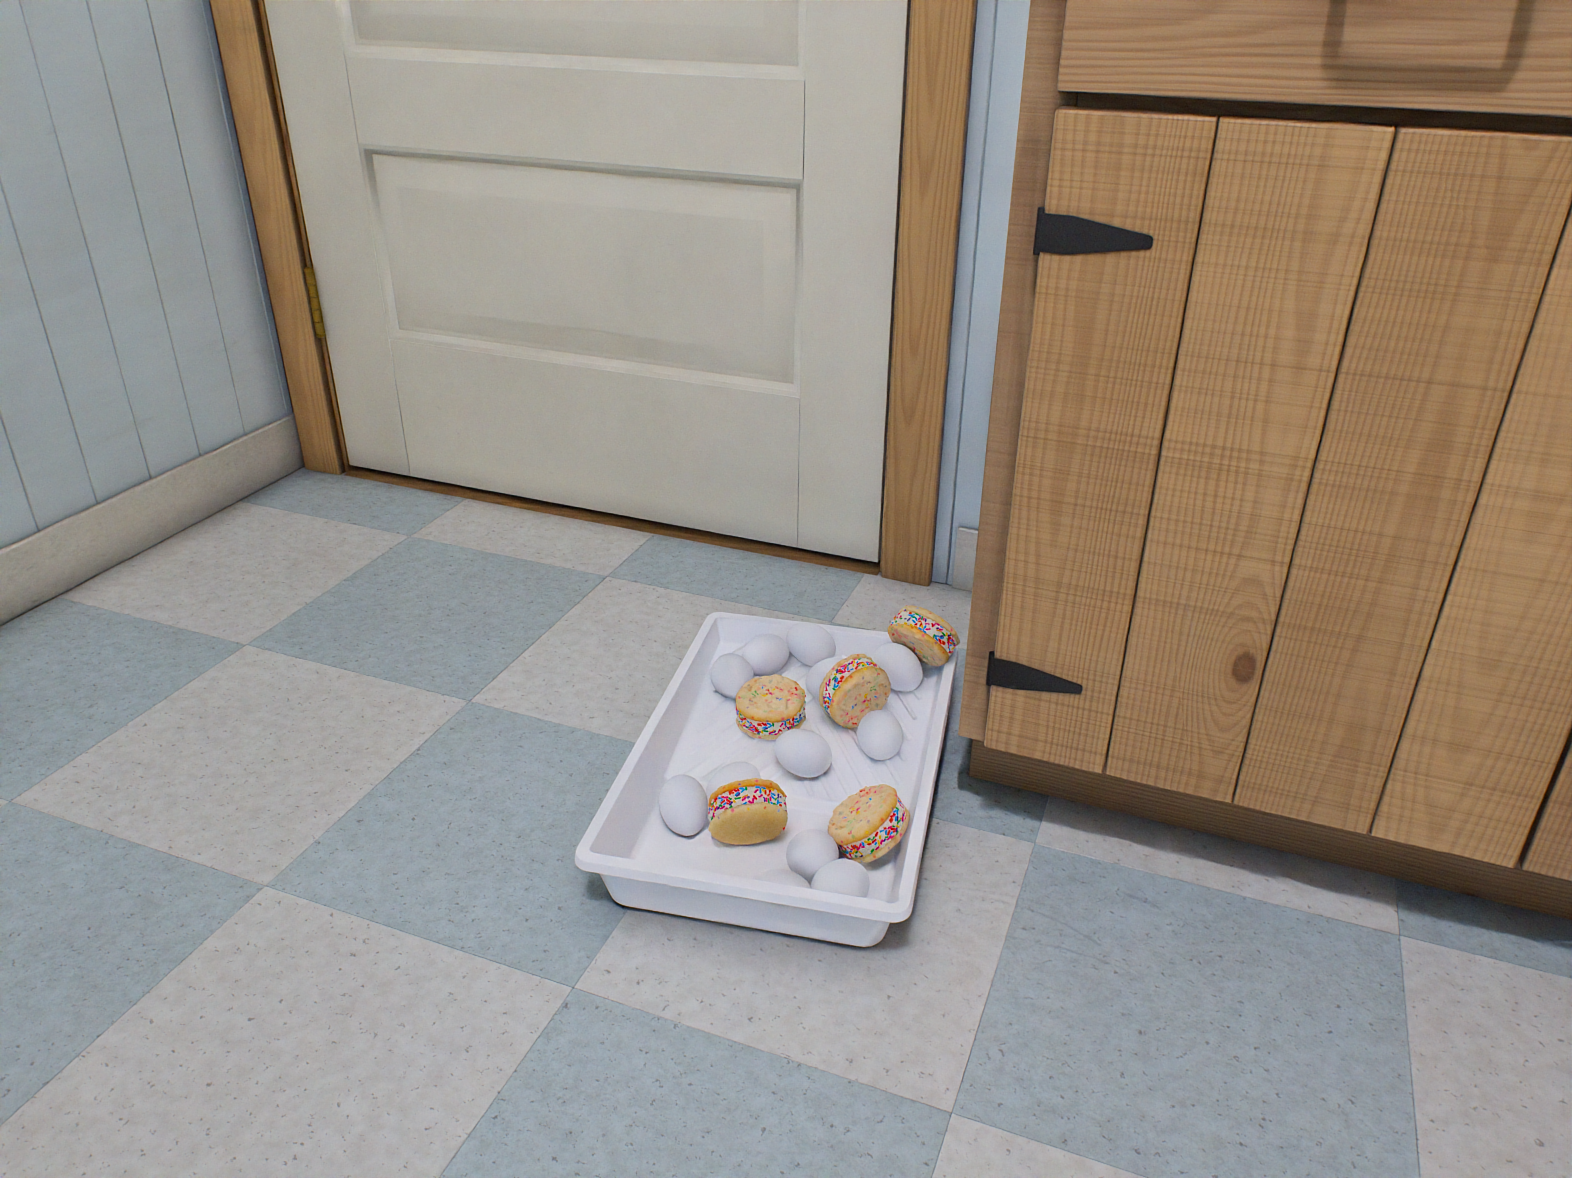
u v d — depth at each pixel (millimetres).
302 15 1482
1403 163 720
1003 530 951
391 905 1008
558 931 984
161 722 1236
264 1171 792
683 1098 844
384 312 1646
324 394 1737
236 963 950
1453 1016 914
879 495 1491
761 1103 841
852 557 1547
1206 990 935
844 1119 830
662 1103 840
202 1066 864
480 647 1371
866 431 1457
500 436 1670
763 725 1164
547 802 1129
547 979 939
